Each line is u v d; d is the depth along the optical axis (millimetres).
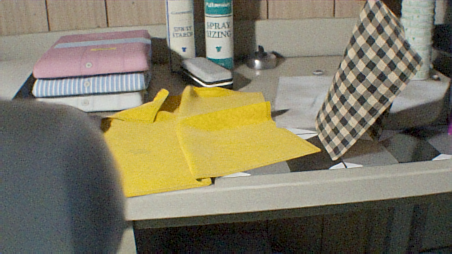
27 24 1170
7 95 862
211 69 996
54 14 1170
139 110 858
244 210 644
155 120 843
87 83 874
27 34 1157
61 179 187
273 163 685
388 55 604
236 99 948
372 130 698
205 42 1219
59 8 1166
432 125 804
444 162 679
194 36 1109
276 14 1236
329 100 678
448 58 1198
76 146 199
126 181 642
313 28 1236
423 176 658
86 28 1185
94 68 860
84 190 194
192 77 1023
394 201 716
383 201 713
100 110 887
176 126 791
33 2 1151
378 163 678
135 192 620
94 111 910
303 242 1516
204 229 1455
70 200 187
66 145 195
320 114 703
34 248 181
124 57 875
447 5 1276
